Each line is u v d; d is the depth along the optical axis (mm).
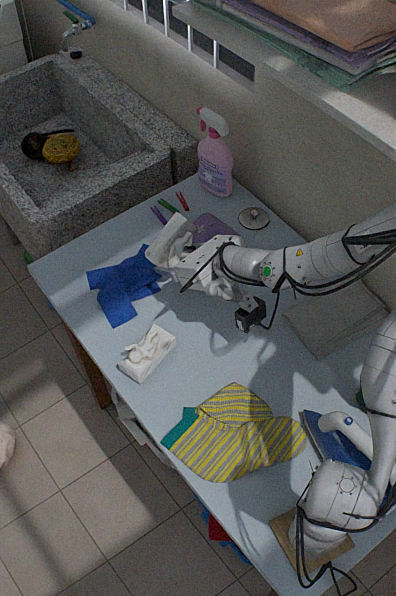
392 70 860
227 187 1552
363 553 1029
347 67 808
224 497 1105
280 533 1050
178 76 1627
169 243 1316
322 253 932
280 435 1175
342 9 819
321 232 1460
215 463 1139
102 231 1519
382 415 769
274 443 1165
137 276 1400
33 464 1953
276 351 1299
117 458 1969
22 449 1986
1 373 2169
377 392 776
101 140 2051
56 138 1992
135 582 1717
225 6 914
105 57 1962
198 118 1665
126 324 1347
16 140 2153
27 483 1911
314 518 828
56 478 1924
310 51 839
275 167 1476
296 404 1221
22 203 1589
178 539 1801
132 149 1855
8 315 2328
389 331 784
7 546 1778
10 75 1989
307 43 838
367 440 1018
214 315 1358
